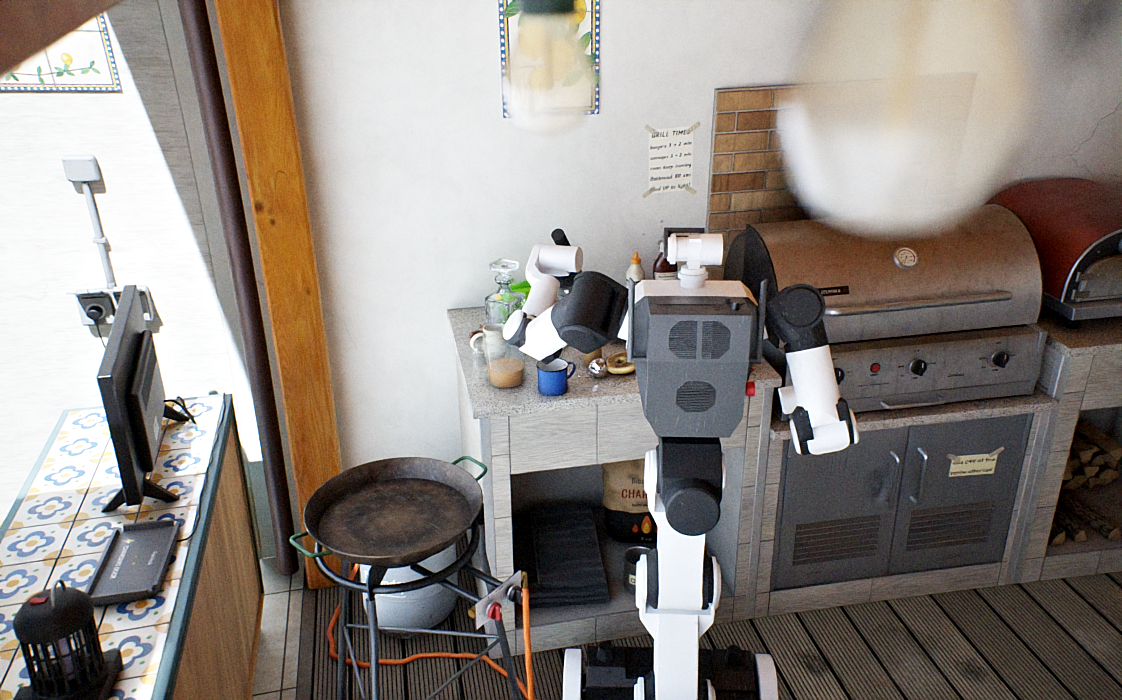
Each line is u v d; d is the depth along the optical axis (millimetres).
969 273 2987
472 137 3042
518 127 3059
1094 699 2965
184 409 2657
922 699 2938
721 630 3177
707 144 3220
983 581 3375
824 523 3128
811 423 2075
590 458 2825
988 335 3005
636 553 3222
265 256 2838
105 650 1959
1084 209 3210
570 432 2772
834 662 3061
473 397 2703
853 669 3039
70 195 2875
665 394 1997
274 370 3224
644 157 3190
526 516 3543
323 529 2351
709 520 2042
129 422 2288
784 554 3143
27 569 2185
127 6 2710
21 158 2812
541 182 3150
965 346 2982
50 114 2780
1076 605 3325
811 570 3196
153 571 2145
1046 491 3260
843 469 3048
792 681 2987
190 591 2120
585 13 2954
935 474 3135
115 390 2186
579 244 3269
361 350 3260
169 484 2467
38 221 2888
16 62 549
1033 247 3044
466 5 2881
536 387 2757
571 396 2709
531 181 3141
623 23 2999
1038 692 2979
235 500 2862
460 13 2886
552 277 2435
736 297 2026
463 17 2892
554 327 2157
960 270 2983
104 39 2723
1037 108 3432
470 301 3270
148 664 1922
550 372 2677
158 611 2053
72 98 2774
